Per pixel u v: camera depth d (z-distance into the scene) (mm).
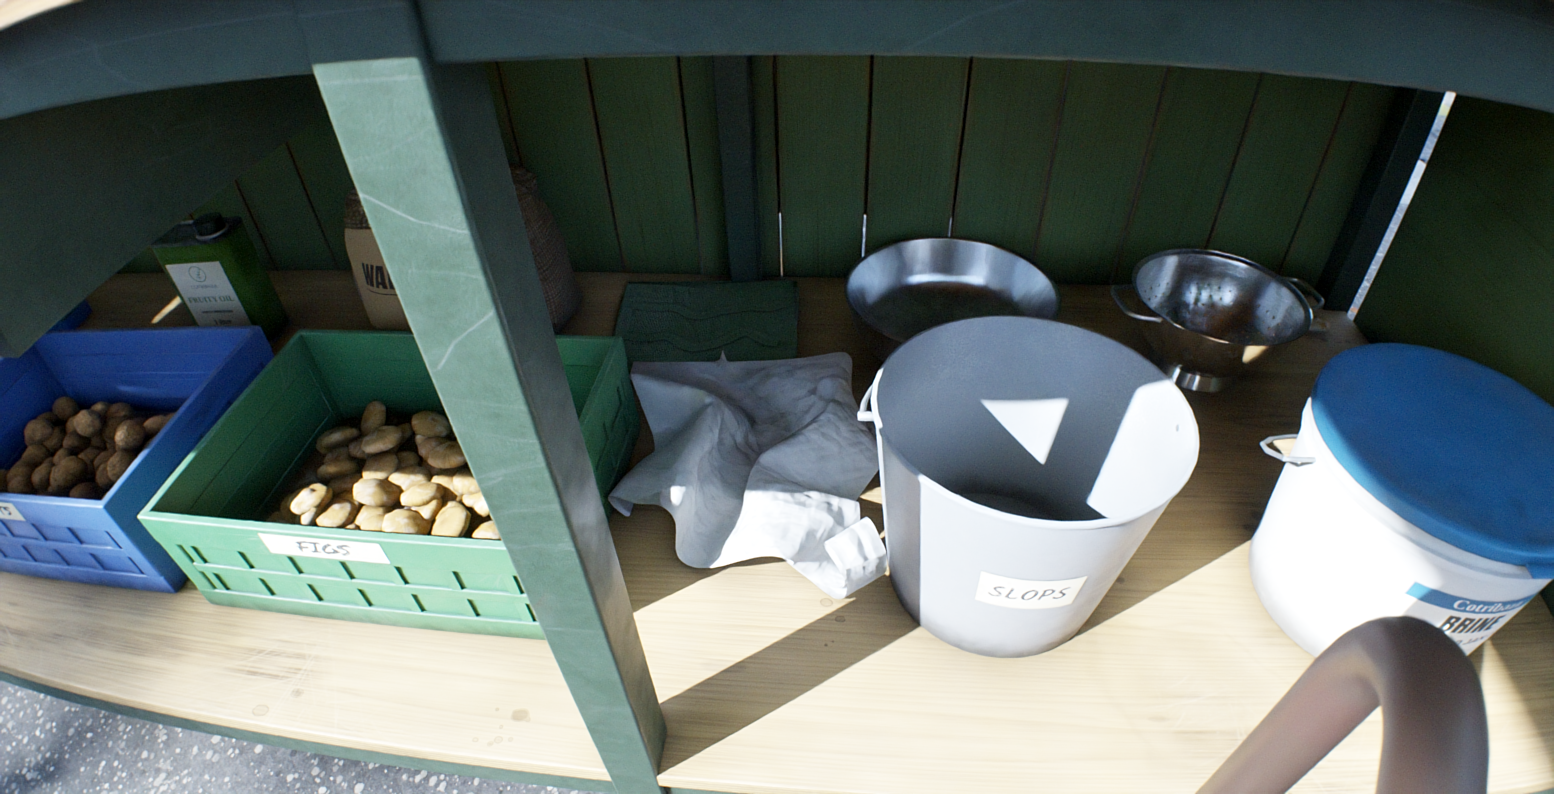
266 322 973
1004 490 743
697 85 916
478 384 303
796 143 955
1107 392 629
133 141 386
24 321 327
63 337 807
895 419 642
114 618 657
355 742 578
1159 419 581
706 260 1081
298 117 524
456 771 604
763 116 935
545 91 935
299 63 224
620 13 209
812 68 891
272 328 985
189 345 806
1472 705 155
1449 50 189
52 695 644
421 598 620
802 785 547
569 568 382
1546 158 632
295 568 607
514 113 957
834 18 206
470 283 270
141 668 617
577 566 381
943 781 545
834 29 207
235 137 465
